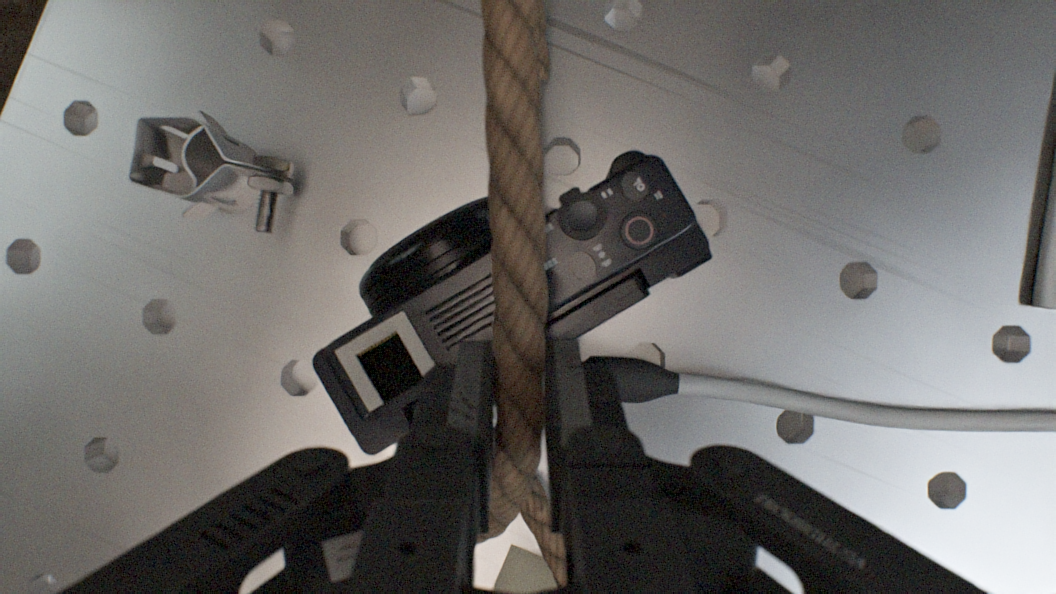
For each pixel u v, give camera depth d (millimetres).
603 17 256
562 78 257
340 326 260
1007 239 249
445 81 259
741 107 254
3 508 266
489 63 141
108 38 265
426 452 120
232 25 263
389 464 126
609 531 95
